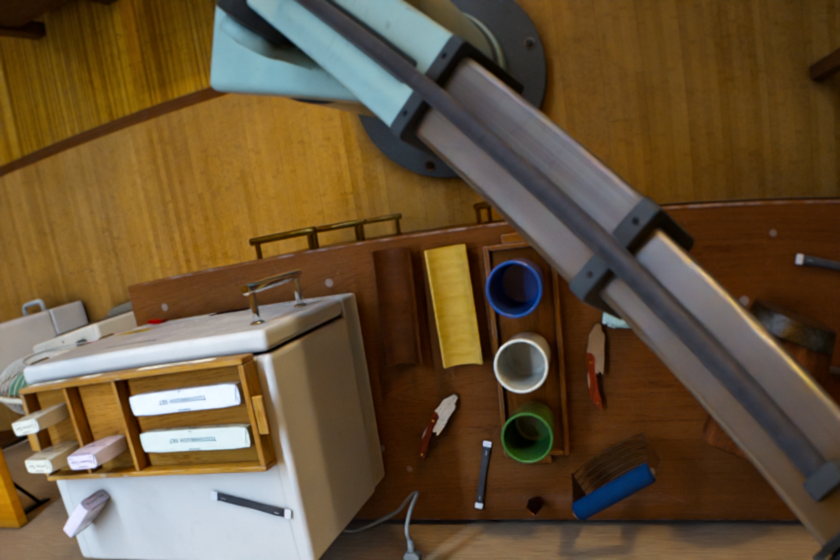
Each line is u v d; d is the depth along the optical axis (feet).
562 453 3.201
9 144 6.461
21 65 5.994
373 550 3.529
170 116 5.810
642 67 4.463
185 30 5.382
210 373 2.534
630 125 4.693
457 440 3.409
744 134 4.432
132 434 2.734
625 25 4.356
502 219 5.027
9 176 6.638
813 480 1.052
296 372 2.633
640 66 4.464
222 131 5.735
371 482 3.371
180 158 5.975
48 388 2.745
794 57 4.039
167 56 5.546
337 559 3.503
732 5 4.022
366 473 3.309
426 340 3.229
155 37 5.489
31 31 5.579
